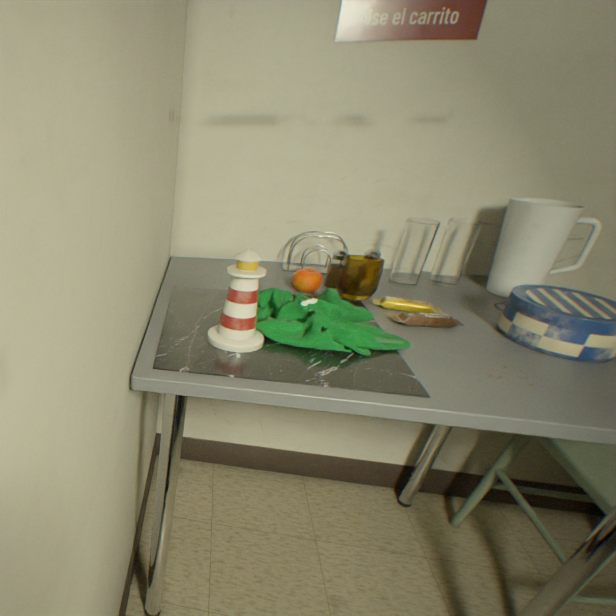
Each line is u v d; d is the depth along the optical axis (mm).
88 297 379
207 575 1210
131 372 719
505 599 1100
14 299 226
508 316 761
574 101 843
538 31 803
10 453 246
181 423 773
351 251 1121
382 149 988
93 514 530
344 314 797
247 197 1118
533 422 558
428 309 849
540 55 821
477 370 670
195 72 1003
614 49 780
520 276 895
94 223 368
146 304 814
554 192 936
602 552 686
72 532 427
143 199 624
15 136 203
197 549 1285
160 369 697
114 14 347
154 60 575
